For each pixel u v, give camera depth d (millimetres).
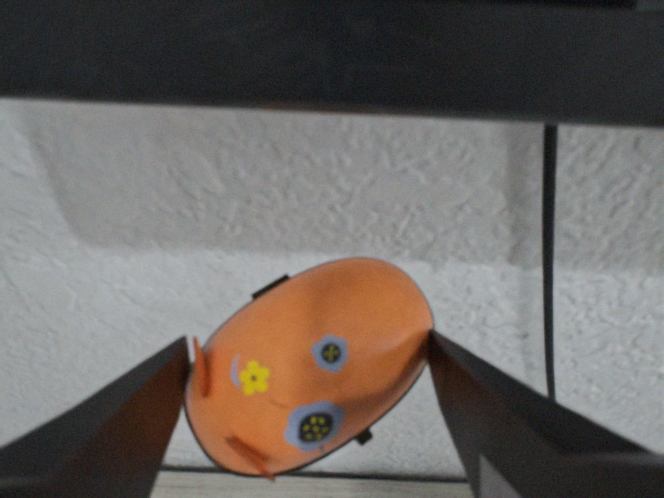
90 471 76
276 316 113
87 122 201
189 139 205
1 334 301
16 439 74
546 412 82
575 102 83
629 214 226
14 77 82
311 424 106
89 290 271
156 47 78
